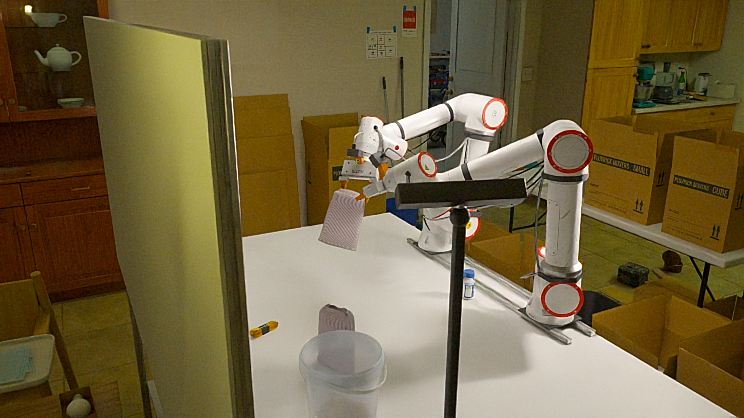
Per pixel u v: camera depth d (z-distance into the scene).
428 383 1.606
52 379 2.991
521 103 5.559
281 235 2.652
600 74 5.094
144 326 1.631
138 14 3.904
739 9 5.907
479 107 2.170
